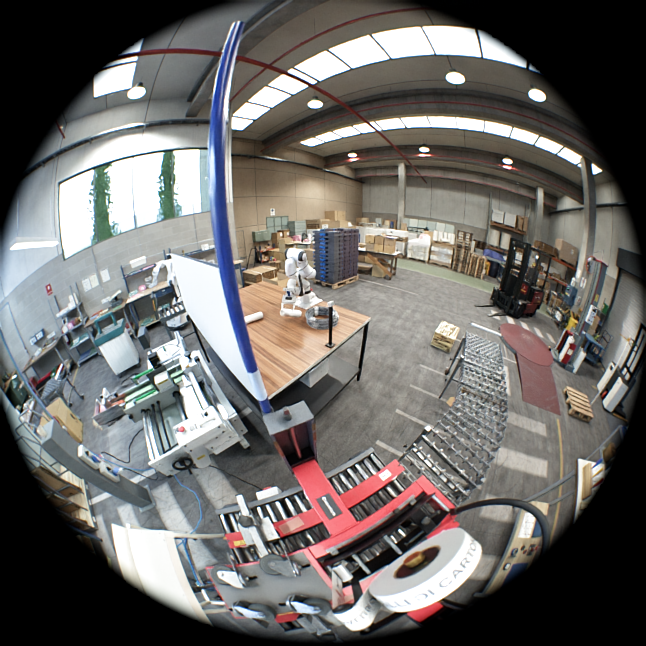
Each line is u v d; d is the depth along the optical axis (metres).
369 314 3.781
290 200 8.686
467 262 6.866
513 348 2.305
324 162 9.251
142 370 2.190
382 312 3.847
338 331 1.632
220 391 1.261
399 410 1.814
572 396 0.843
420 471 0.676
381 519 0.325
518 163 2.925
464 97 1.382
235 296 0.266
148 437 0.799
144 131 1.542
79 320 1.811
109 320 2.668
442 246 7.585
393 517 0.328
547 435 0.788
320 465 1.339
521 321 3.247
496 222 7.231
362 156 7.800
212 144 0.151
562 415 0.828
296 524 0.430
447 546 0.072
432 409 1.750
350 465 0.754
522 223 5.710
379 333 3.172
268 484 1.150
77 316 1.853
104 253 2.194
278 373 1.200
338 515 0.358
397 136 5.314
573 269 2.629
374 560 0.200
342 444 1.525
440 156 4.985
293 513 0.531
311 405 1.711
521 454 0.835
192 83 1.230
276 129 5.106
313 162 8.685
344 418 1.793
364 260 7.960
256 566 0.170
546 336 2.497
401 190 9.667
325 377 2.043
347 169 10.960
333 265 4.742
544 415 1.045
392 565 0.095
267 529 0.332
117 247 2.439
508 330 2.829
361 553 0.332
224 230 0.217
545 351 1.989
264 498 0.584
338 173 10.133
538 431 0.924
